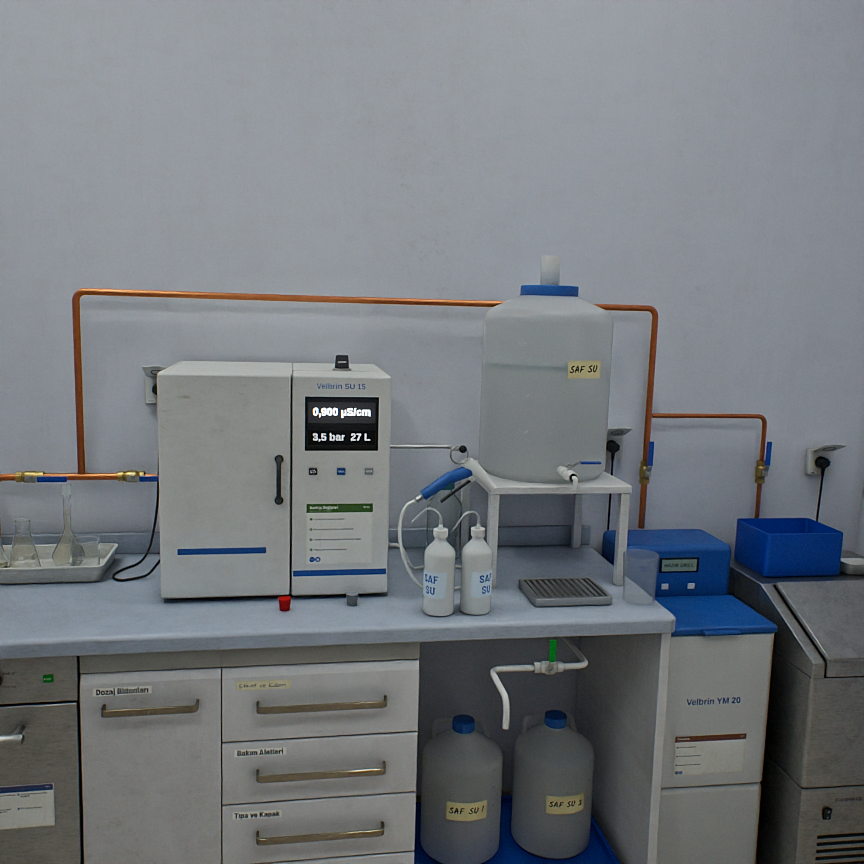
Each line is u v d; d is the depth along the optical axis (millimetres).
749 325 2621
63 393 2327
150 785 1911
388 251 2411
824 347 2672
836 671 2161
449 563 1963
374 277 2415
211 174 2305
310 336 2411
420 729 2644
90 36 2209
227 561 2022
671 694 2213
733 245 2574
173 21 2235
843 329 2673
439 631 1930
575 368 2143
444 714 2650
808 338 2659
